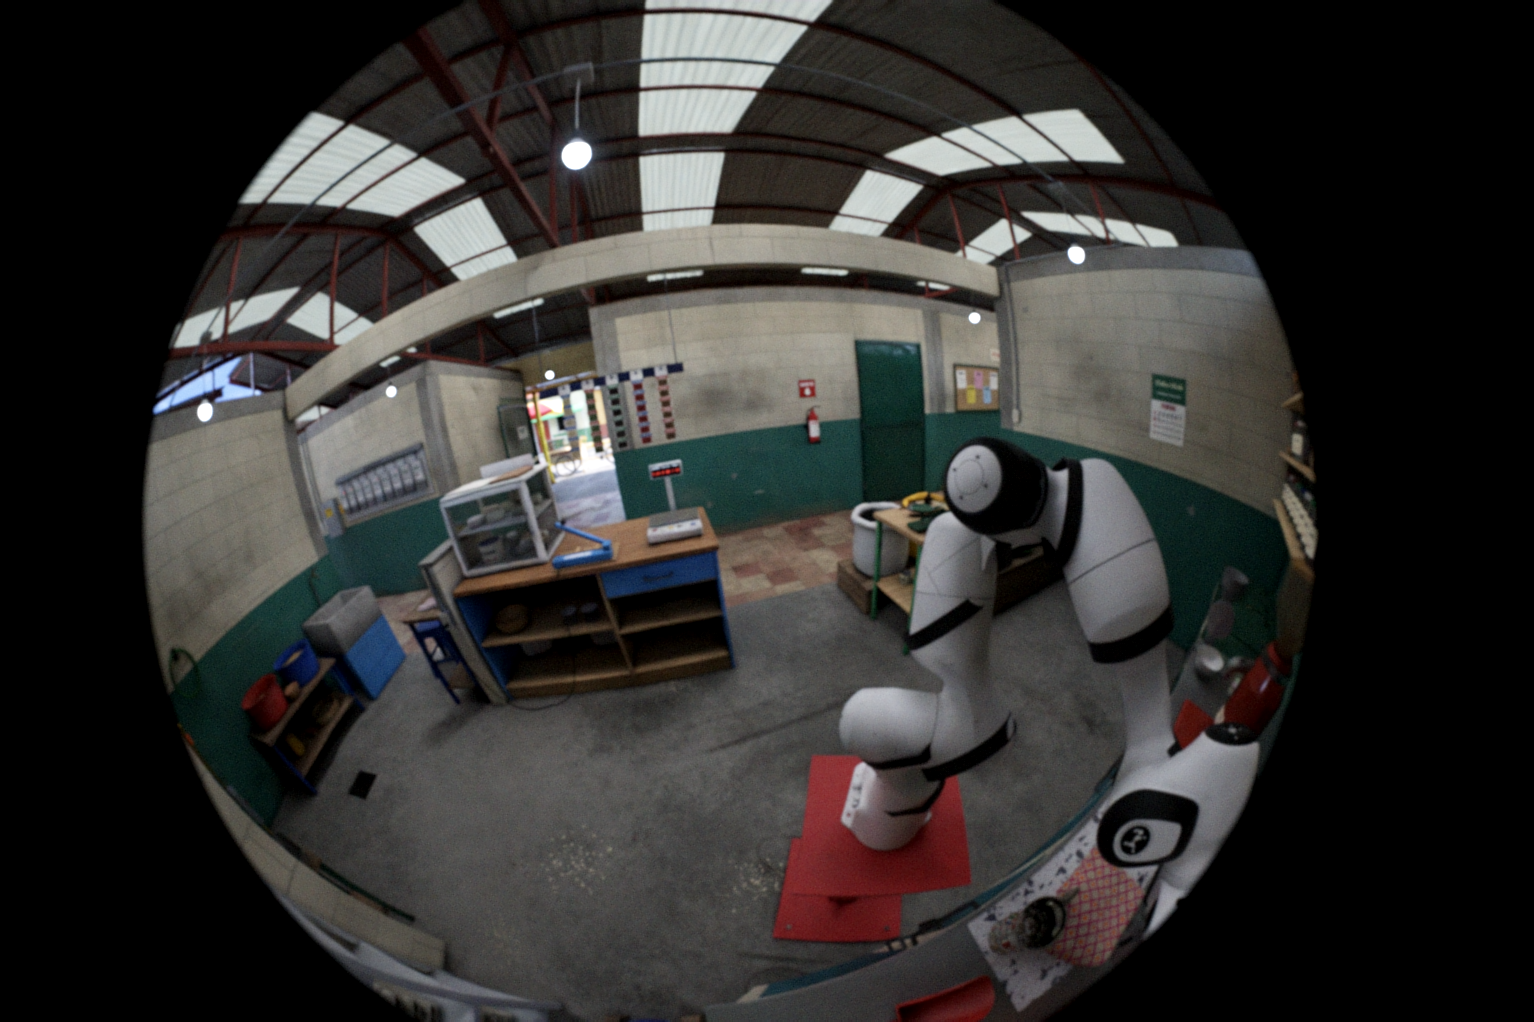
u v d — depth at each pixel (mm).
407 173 946
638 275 1827
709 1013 157
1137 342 1097
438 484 3279
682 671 2070
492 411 4483
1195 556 917
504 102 759
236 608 668
